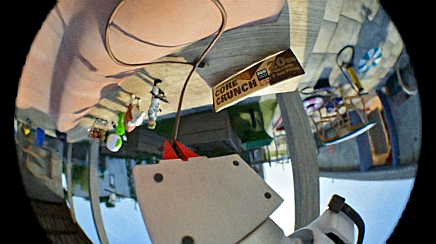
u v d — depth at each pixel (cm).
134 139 235.9
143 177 6.2
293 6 9.2
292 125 57.7
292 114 59.2
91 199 79.2
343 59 85.4
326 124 375.8
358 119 231.6
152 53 13.4
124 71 15.0
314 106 202.6
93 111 27.8
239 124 288.6
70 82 9.8
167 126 260.1
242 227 5.4
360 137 218.0
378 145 220.6
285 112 62.9
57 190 125.7
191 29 10.9
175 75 22.3
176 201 5.8
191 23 9.7
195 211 5.7
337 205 5.0
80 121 31.7
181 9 7.3
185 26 9.9
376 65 64.8
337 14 39.3
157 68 19.6
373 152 198.2
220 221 5.5
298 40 14.7
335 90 152.9
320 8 7.8
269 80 18.0
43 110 12.9
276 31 13.9
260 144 269.7
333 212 5.1
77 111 18.7
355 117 238.9
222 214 6.0
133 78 20.5
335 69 105.6
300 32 13.1
